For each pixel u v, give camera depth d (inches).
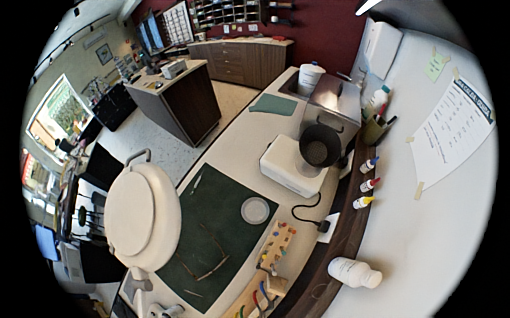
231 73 83.71
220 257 12.29
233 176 17.80
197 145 63.47
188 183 17.36
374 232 7.80
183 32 71.60
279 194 16.30
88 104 63.83
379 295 2.75
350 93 14.83
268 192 16.50
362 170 12.44
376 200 9.98
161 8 53.88
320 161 11.40
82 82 44.61
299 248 12.63
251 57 66.59
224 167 18.55
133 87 41.76
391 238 5.45
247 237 13.66
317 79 26.75
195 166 18.75
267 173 16.15
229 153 19.74
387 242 5.61
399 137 9.24
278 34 57.69
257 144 20.41
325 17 37.72
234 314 7.02
